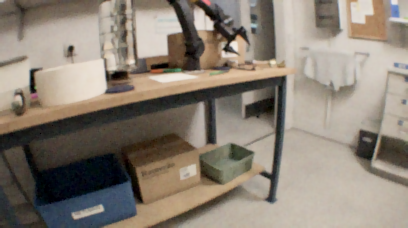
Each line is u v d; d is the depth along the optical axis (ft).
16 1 2.136
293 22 7.309
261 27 9.327
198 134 5.766
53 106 1.735
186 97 2.568
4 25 2.509
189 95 2.586
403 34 3.922
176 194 3.849
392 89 3.694
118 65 2.354
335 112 6.760
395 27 4.093
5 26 2.529
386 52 4.623
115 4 2.139
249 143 7.403
